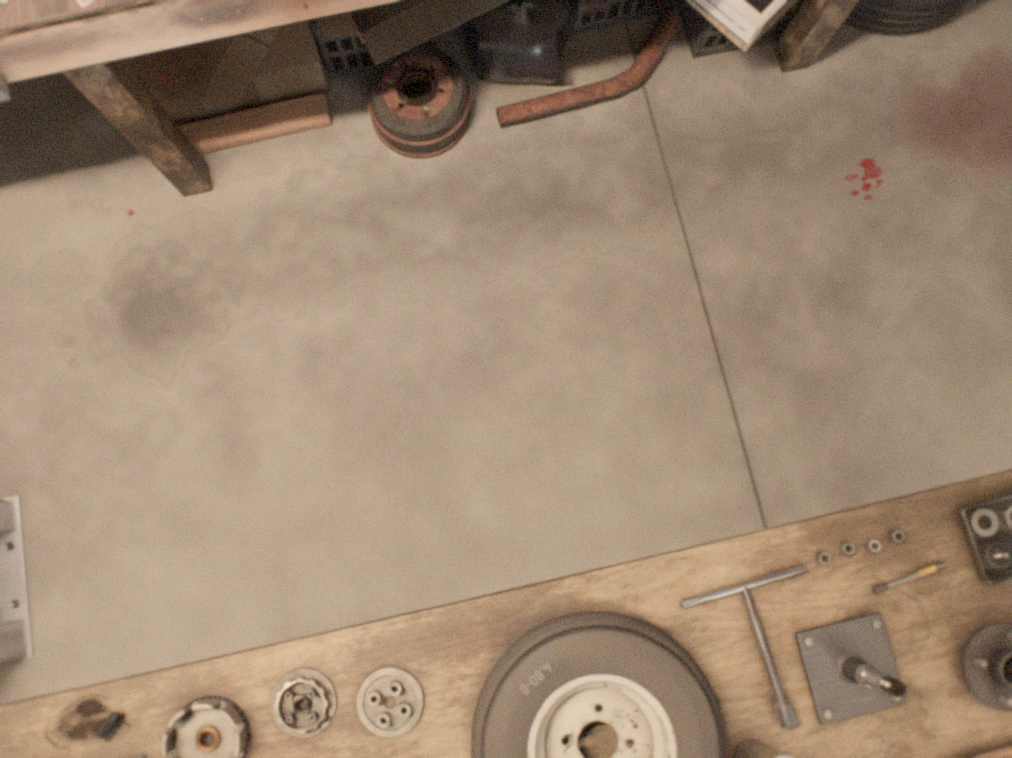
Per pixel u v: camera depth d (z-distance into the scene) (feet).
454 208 7.775
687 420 7.450
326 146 7.871
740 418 7.456
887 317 7.628
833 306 7.642
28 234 7.701
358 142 7.881
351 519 7.277
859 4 7.721
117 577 7.175
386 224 7.743
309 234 7.720
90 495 7.294
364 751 4.304
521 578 7.202
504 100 7.966
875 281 7.686
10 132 7.875
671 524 7.291
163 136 6.599
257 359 7.515
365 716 4.309
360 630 4.409
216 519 7.268
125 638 7.088
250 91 7.767
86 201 7.760
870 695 4.339
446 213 7.766
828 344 7.580
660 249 7.722
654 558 4.485
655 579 4.466
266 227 7.729
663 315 7.614
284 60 7.575
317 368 7.505
